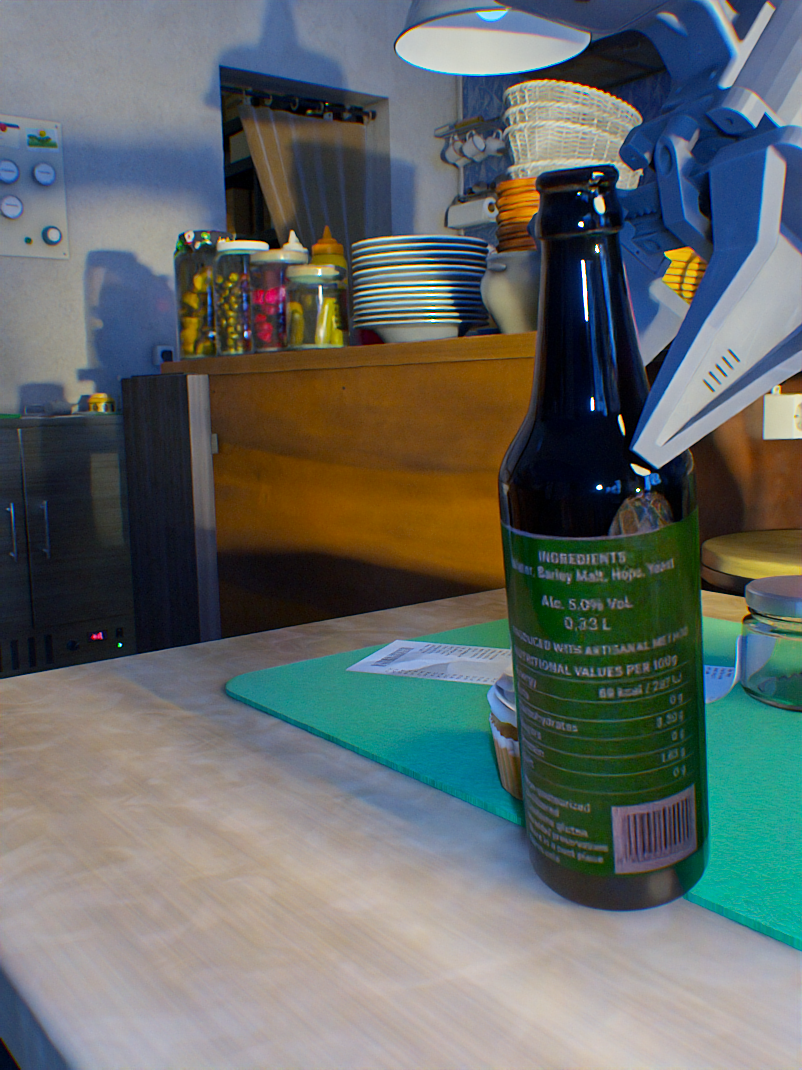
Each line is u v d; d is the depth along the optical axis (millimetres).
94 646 3181
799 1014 269
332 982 288
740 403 277
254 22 3822
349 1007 276
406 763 447
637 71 3613
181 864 362
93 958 303
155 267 3679
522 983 285
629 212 344
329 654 649
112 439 3130
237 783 437
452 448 1471
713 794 406
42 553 3033
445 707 525
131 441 1901
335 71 4053
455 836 380
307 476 1785
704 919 317
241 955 303
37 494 3008
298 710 525
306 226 4163
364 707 528
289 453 1824
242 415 1944
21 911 332
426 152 4362
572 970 291
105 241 3560
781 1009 271
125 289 3619
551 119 1605
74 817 405
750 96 279
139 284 3649
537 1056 254
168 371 2163
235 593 2039
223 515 2046
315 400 1740
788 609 496
